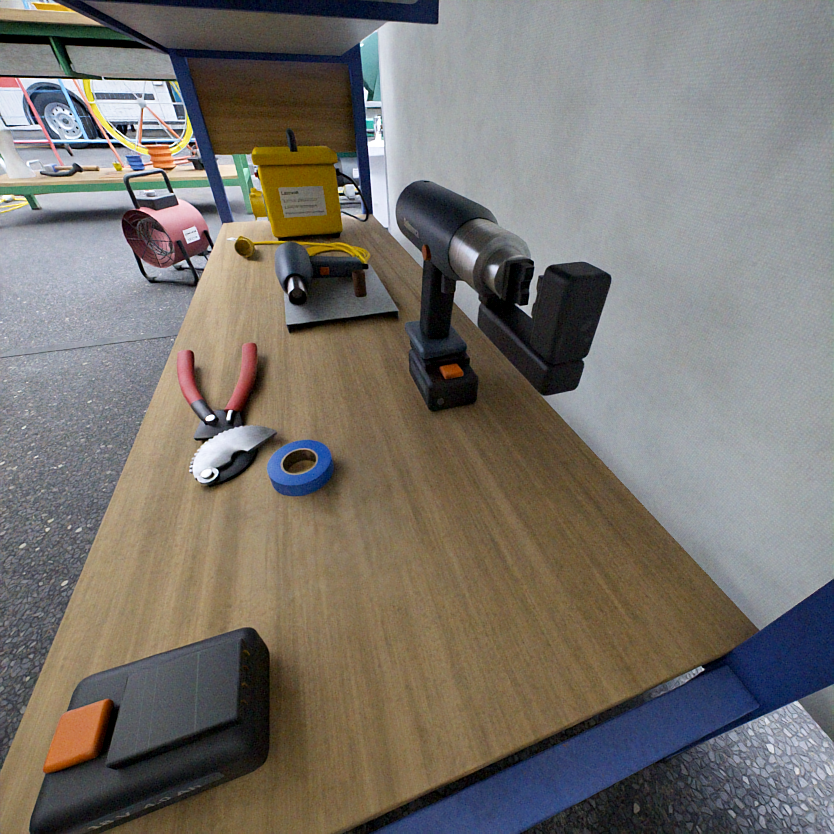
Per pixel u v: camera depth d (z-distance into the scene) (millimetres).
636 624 315
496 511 401
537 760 262
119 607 322
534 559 359
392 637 305
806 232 317
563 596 332
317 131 1331
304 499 412
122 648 298
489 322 336
